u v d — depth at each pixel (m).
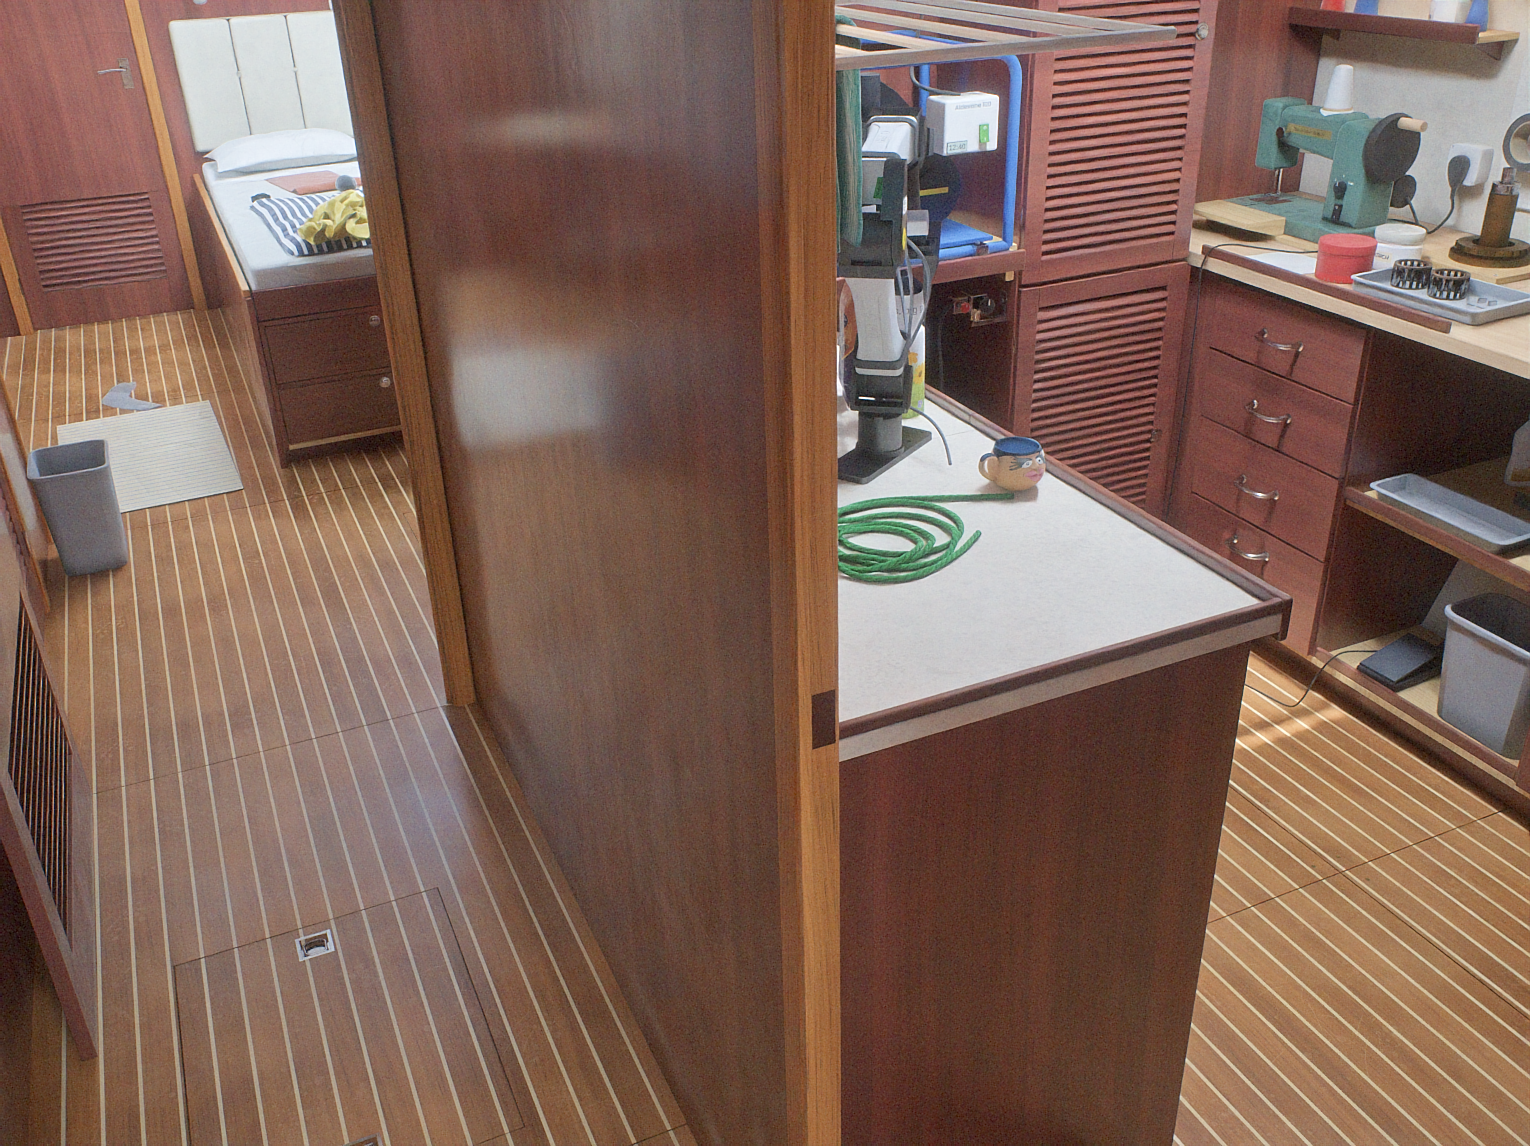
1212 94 3.241
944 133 2.582
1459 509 2.708
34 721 2.329
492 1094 2.096
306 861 2.604
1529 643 2.662
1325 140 2.941
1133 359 3.016
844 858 1.404
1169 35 1.205
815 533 1.139
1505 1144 1.963
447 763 2.875
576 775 2.231
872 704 1.391
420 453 2.783
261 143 5.386
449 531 2.881
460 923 2.437
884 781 1.382
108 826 2.719
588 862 2.298
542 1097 2.088
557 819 2.479
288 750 2.936
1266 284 2.802
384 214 2.560
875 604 1.577
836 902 1.340
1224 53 3.207
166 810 2.760
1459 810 2.637
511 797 2.763
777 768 1.287
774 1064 1.549
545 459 1.940
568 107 1.475
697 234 1.207
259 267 4.086
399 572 3.666
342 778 2.839
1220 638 1.505
